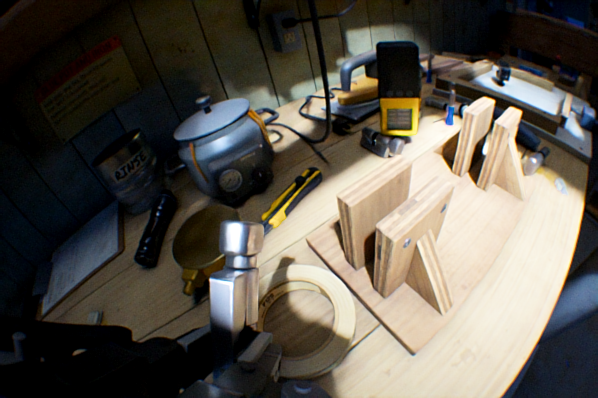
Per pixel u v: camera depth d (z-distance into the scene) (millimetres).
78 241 388
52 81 273
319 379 173
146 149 385
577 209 209
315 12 200
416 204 148
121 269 310
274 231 310
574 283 295
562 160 279
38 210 363
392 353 177
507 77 443
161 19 363
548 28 707
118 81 378
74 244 384
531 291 171
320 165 393
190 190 424
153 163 402
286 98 657
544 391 479
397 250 143
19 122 249
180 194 423
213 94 535
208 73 499
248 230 96
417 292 193
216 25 441
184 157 335
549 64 2569
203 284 269
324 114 535
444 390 140
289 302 235
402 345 176
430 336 165
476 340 162
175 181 464
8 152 254
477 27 993
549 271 176
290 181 378
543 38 780
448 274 200
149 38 372
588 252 801
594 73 585
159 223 335
